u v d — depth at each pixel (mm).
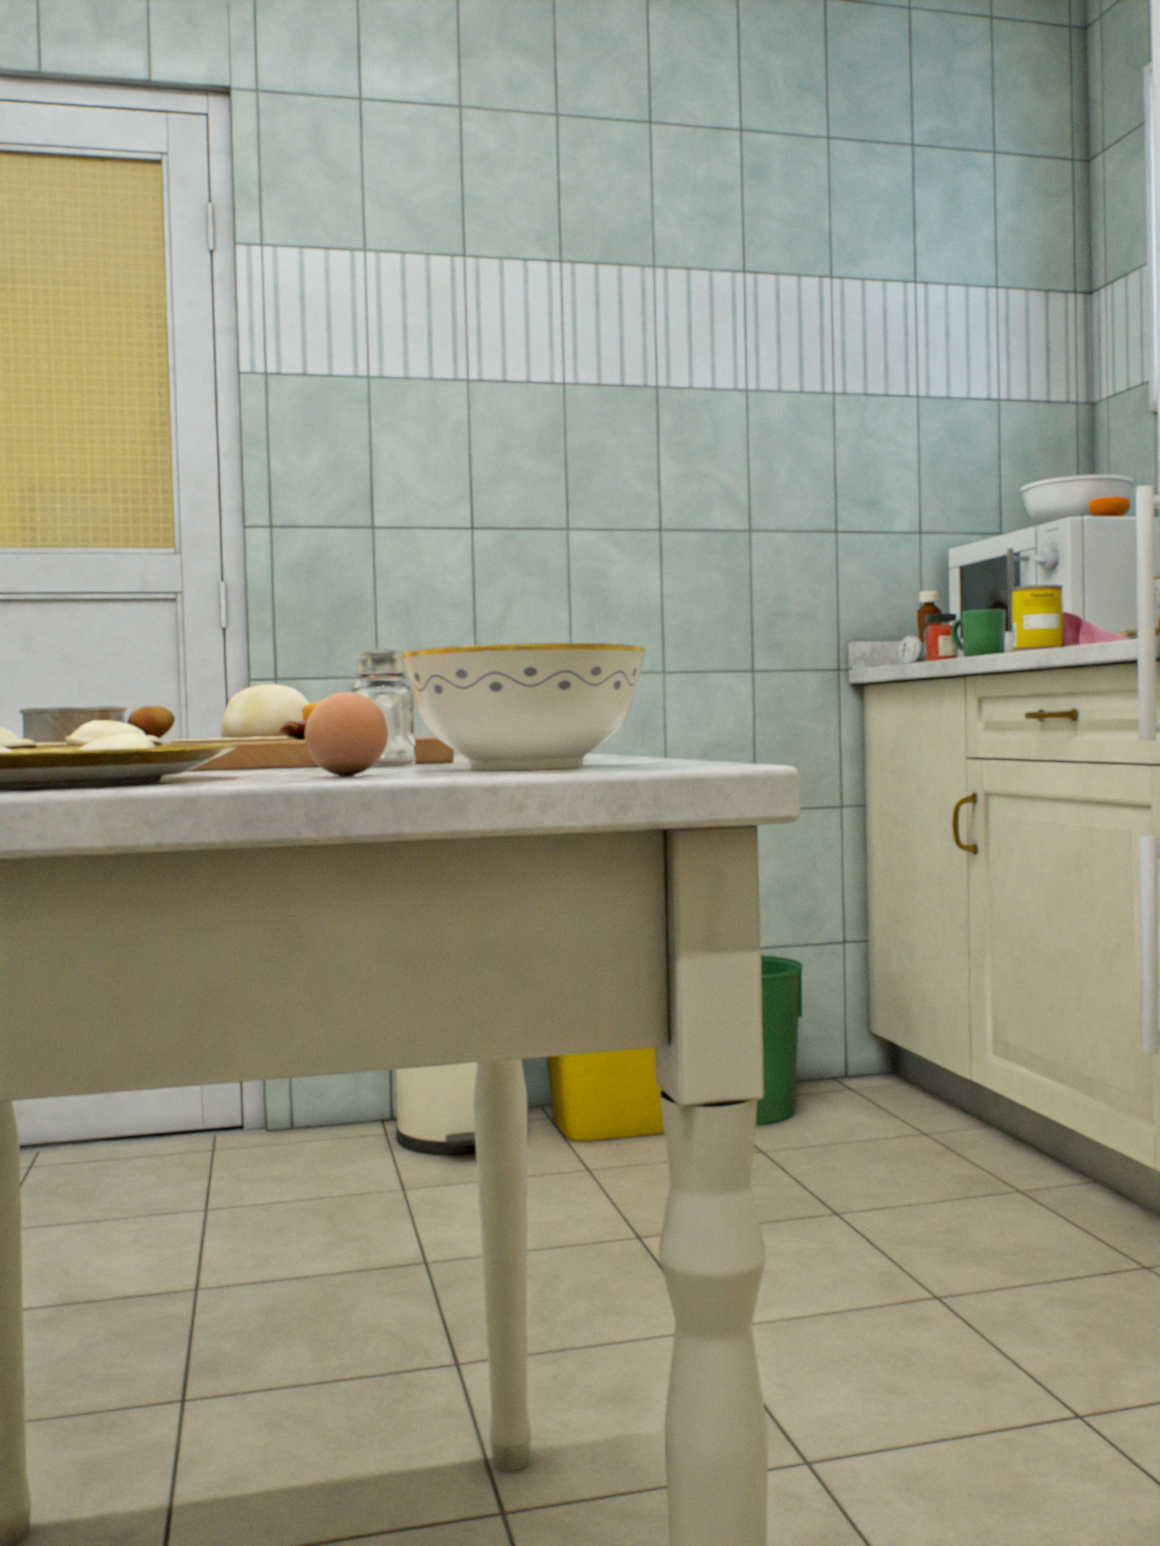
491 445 2719
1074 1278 1867
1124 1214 2097
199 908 657
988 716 2426
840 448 2898
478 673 700
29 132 2520
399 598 2686
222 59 2572
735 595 2853
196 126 2590
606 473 2778
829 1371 1618
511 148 2709
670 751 2830
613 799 669
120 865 648
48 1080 643
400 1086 2541
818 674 2903
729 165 2819
